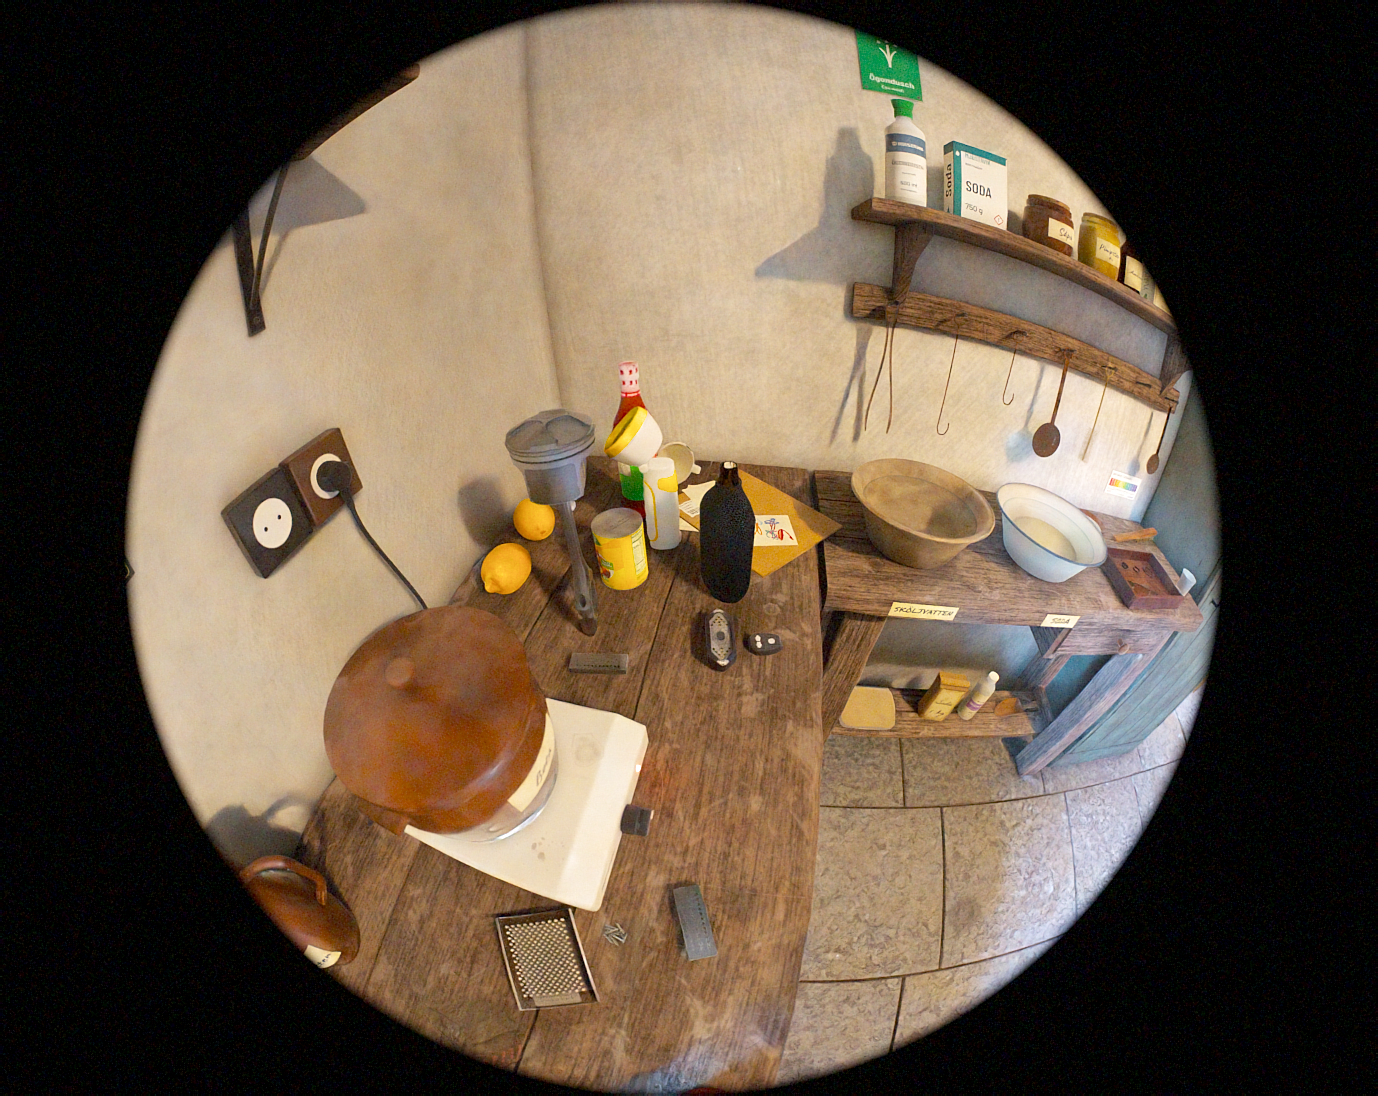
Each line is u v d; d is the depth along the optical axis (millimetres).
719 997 223
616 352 864
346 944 193
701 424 933
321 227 270
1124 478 681
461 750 235
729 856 339
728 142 537
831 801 1084
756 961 250
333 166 236
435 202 428
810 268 669
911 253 527
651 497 653
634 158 585
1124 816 688
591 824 323
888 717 1090
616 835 331
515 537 767
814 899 850
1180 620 447
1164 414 528
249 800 243
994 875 760
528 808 293
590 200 654
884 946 692
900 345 716
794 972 238
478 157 466
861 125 451
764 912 290
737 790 396
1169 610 465
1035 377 651
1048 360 616
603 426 988
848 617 696
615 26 364
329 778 378
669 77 452
